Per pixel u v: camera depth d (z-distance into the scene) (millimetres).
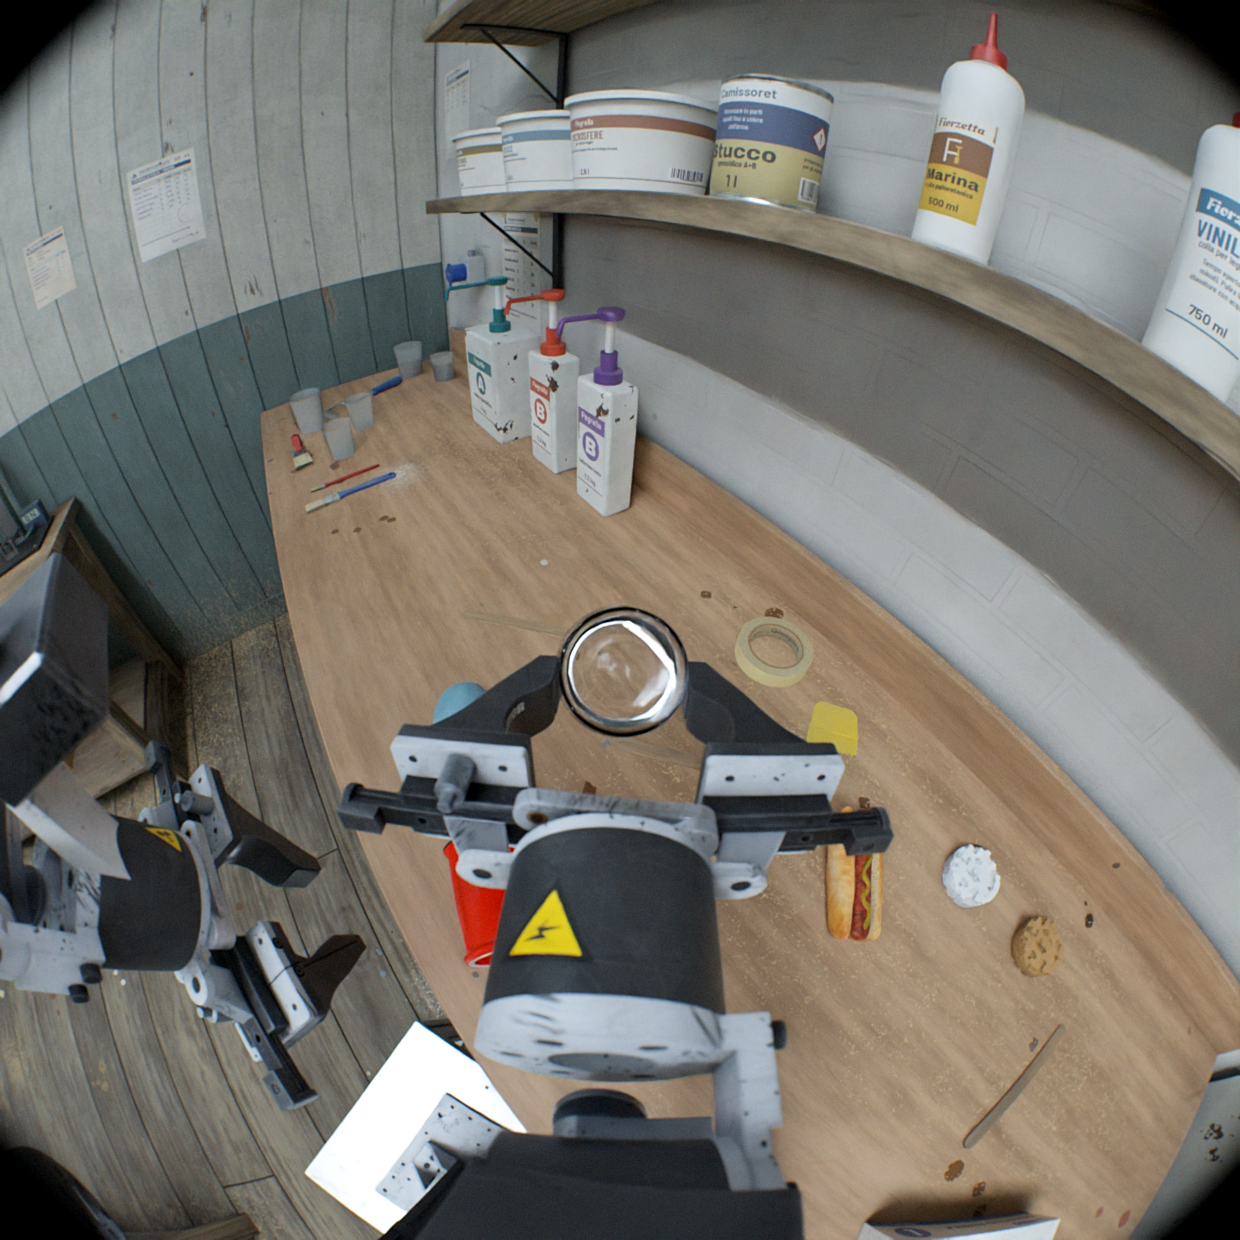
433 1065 578
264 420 1182
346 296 1236
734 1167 51
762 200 345
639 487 965
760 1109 64
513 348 916
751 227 298
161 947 94
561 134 472
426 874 459
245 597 1650
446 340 1559
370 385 1326
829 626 706
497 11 376
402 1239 215
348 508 878
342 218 1052
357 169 965
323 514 864
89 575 1055
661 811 124
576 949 84
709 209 316
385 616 697
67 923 66
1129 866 372
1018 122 164
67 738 58
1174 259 132
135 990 756
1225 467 123
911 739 606
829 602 688
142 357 905
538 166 510
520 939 91
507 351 912
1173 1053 228
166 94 420
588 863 103
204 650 1629
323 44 592
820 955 422
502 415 1008
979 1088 294
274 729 1462
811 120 281
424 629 685
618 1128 76
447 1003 372
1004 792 529
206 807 157
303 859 207
